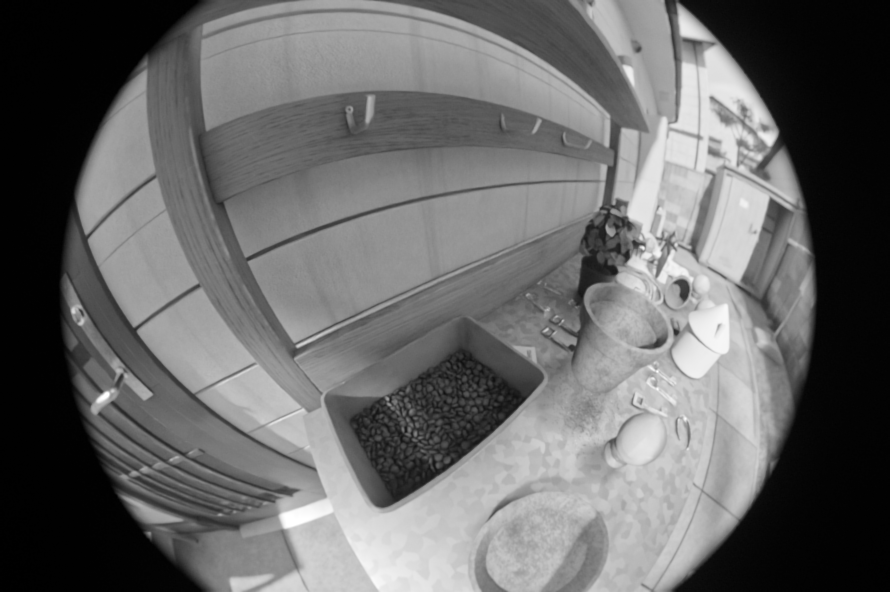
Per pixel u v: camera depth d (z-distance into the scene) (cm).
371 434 22.0
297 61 11.4
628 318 24.8
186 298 15.2
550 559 8.7
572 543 9.4
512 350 23.8
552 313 39.8
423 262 36.2
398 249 32.3
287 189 19.2
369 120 12.0
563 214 58.7
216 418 21.0
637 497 10.8
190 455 18.7
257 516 40.7
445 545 12.3
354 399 23.5
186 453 18.0
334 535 48.0
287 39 8.8
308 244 23.9
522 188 42.2
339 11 9.3
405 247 32.8
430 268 37.7
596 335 20.2
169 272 12.6
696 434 12.4
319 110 13.1
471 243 40.8
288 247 22.4
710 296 132.5
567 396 25.3
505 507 14.1
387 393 26.7
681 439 13.4
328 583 26.7
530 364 22.0
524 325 38.1
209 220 10.8
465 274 33.5
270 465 32.8
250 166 12.1
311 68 12.9
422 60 18.6
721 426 39.5
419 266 36.1
